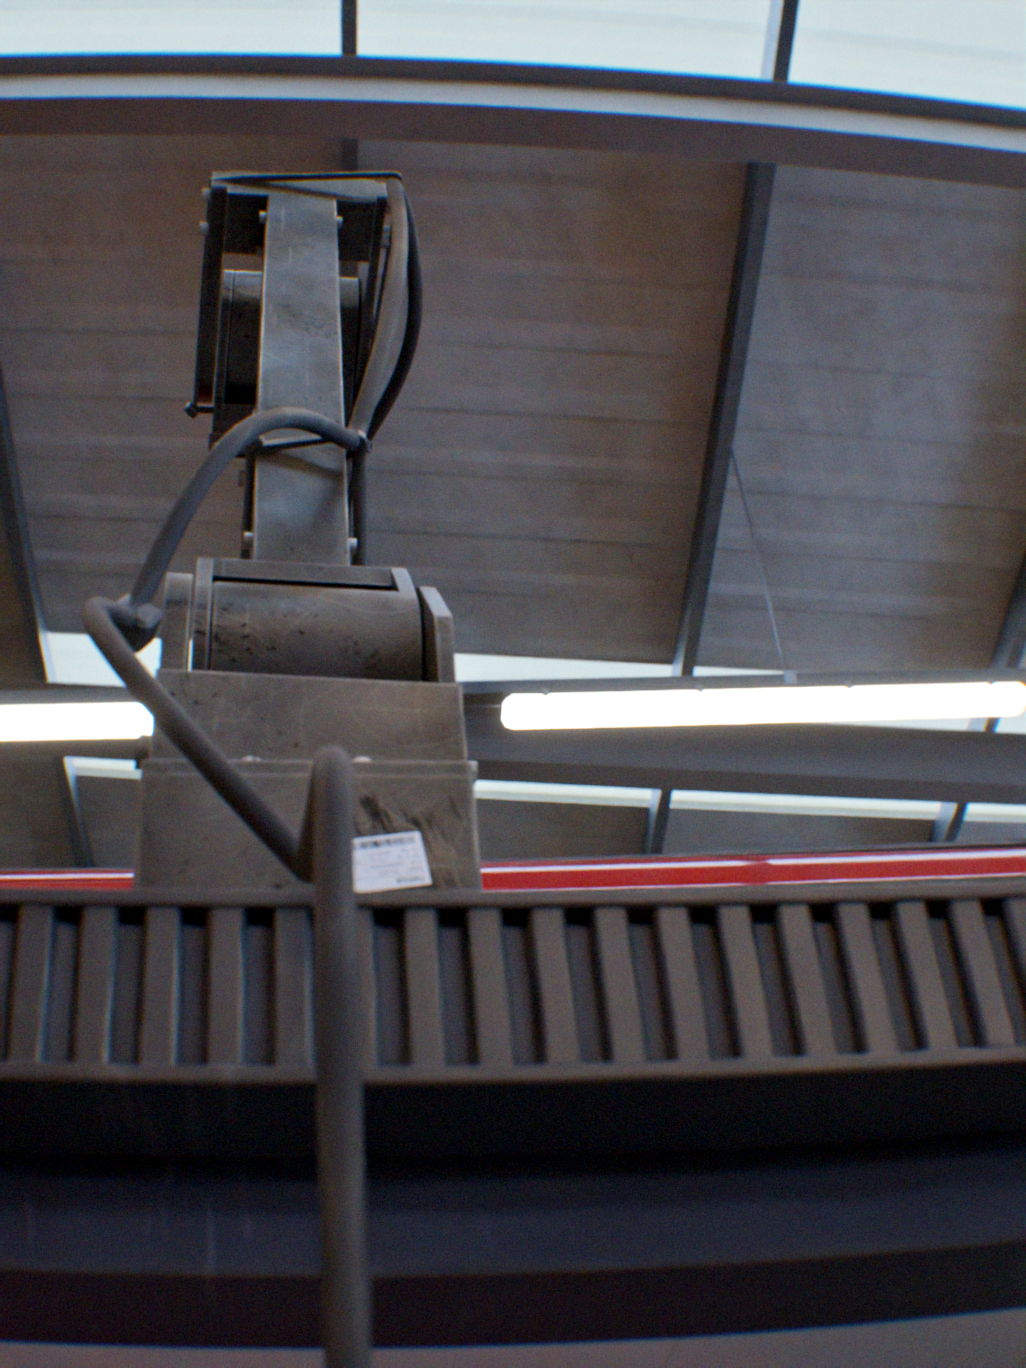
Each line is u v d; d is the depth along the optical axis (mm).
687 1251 351
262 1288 346
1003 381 6953
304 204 820
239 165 6384
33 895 347
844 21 5889
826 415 7135
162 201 6510
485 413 7209
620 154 6312
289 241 786
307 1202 352
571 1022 340
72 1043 327
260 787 452
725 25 5925
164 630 528
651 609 7988
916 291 6662
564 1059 334
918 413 7118
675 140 5687
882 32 5910
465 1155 349
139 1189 350
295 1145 342
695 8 5890
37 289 6813
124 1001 338
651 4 5888
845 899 364
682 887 2057
